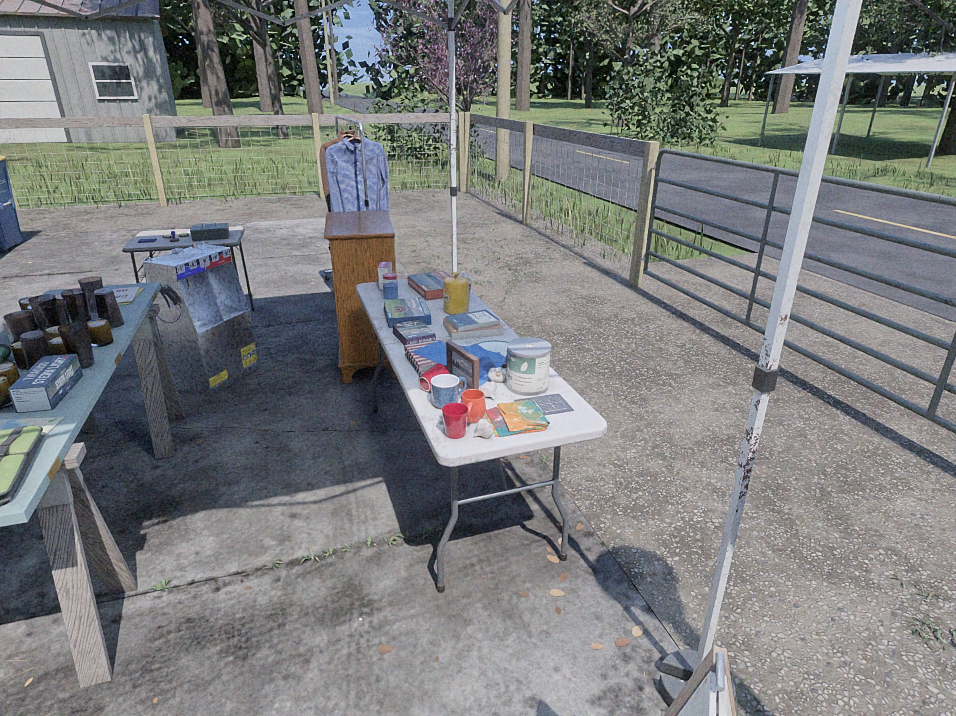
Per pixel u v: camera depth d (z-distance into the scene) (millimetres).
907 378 3981
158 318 3606
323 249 6970
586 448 3209
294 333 4647
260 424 3418
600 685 1947
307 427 3391
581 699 1903
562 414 2071
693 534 2602
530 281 5886
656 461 3101
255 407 3596
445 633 2129
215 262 3682
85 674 1929
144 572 2388
